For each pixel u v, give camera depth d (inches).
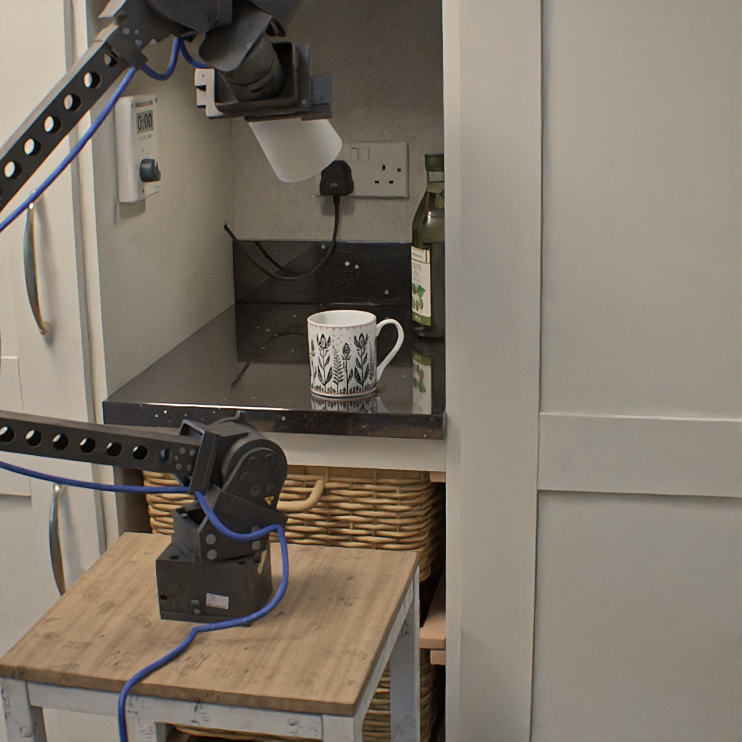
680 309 55.63
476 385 57.94
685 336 55.89
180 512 51.87
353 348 61.05
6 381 62.42
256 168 80.93
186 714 46.83
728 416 56.40
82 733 66.97
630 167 54.51
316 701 45.51
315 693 45.84
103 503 63.96
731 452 56.49
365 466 60.78
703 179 54.04
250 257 80.02
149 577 55.78
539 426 57.88
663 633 59.57
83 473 62.86
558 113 54.52
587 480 58.09
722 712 60.03
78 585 54.95
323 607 52.76
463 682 61.83
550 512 59.11
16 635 66.51
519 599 60.17
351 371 61.30
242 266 81.83
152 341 68.31
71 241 59.89
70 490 63.25
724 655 59.27
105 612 52.38
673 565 58.63
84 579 55.56
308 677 47.01
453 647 62.32
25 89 58.43
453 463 59.92
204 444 50.26
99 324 61.54
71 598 53.67
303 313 79.02
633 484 57.73
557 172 55.17
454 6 54.66
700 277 55.11
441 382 63.76
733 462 56.59
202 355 69.70
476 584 60.38
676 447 56.92
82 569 64.28
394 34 77.19
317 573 56.05
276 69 49.53
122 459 48.86
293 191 80.86
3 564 65.51
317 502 61.19
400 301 80.46
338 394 61.55
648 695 60.52
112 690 47.15
